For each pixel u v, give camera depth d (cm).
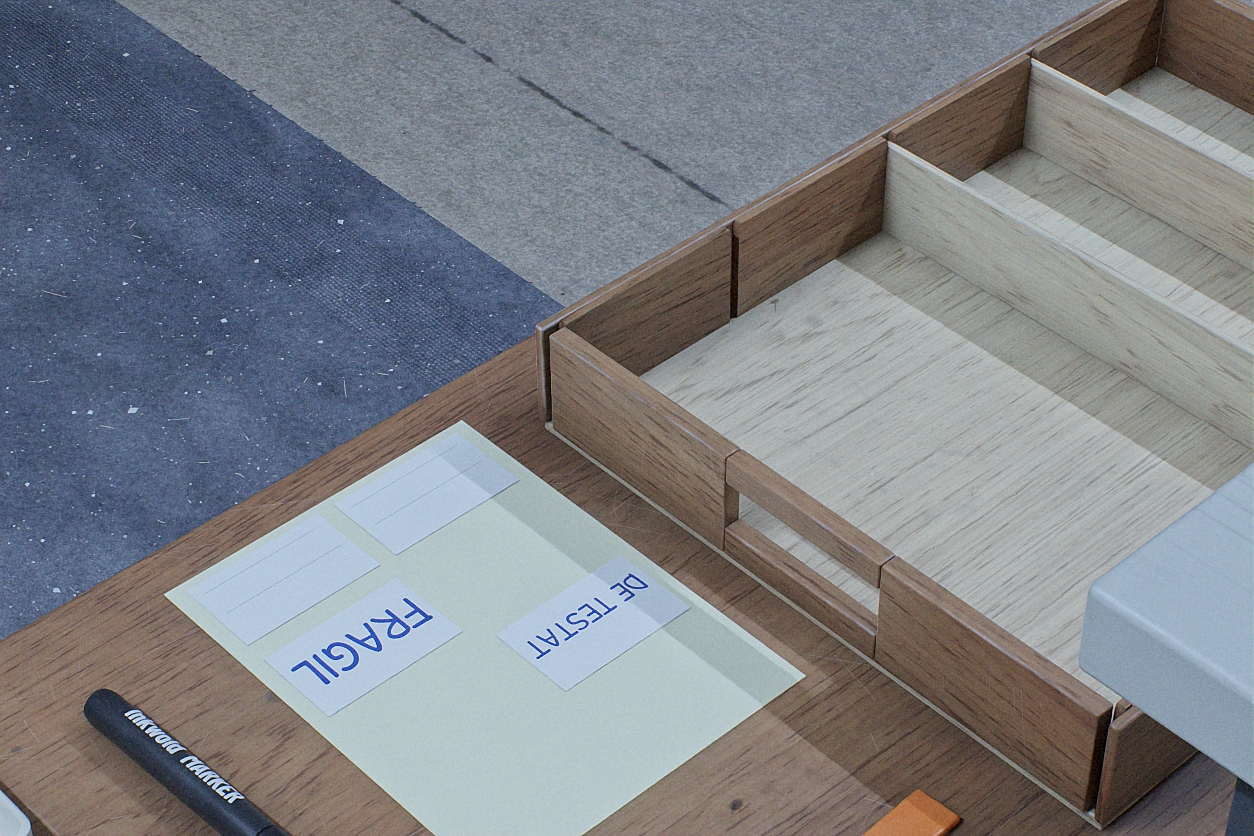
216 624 100.8
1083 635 60.5
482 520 105.1
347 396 179.6
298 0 219.0
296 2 218.8
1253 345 112.2
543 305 187.0
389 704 97.6
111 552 168.3
